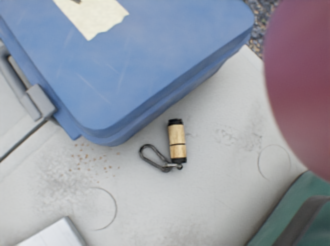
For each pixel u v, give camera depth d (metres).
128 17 0.184
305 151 0.059
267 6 1.302
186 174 0.292
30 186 0.263
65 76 0.167
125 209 0.274
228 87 0.324
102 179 0.277
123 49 0.178
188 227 0.278
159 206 0.279
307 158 0.061
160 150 0.294
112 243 0.263
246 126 0.316
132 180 0.282
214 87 0.321
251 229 0.287
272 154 0.312
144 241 0.268
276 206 0.277
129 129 0.194
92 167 0.279
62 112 0.192
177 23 0.189
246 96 0.325
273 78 0.062
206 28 0.192
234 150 0.306
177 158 0.274
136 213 0.274
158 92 0.179
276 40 0.057
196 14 0.194
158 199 0.281
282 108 0.061
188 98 0.313
